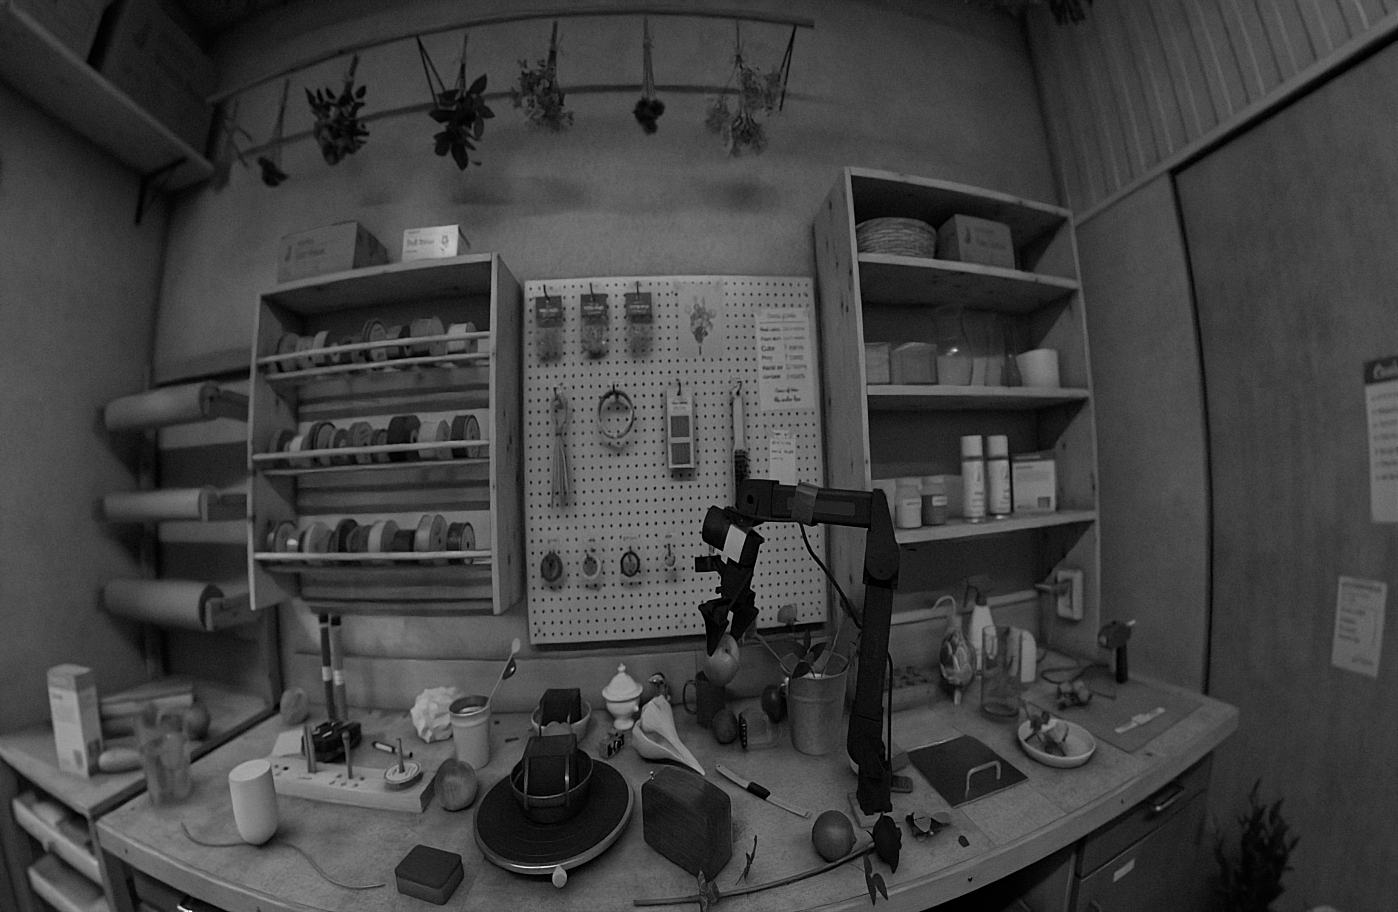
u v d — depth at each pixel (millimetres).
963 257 1104
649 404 1200
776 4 1328
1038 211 1123
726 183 1283
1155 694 823
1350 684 470
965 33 1410
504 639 1173
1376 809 340
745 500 805
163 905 458
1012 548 1321
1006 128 1407
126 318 934
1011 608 1303
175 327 1076
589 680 1167
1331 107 434
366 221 1169
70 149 619
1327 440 567
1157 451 1097
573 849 614
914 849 613
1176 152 915
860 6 1362
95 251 779
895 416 1292
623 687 1062
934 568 1289
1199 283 919
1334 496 549
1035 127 1426
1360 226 423
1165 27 853
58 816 468
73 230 683
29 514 579
